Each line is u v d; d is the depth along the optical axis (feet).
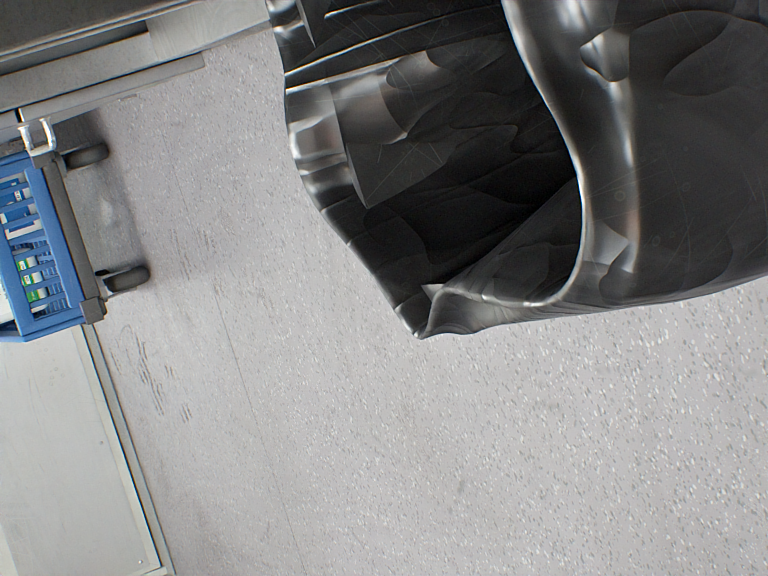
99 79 8.578
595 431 7.711
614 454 7.632
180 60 8.911
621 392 7.424
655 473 7.392
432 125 3.877
